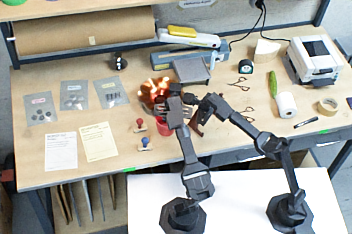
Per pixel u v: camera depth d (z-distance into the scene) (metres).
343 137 2.274
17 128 1.993
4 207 2.510
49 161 1.895
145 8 1.956
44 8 1.719
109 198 2.568
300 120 2.123
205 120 1.827
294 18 2.519
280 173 2.058
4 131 2.643
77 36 1.893
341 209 2.848
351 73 2.343
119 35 1.944
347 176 3.006
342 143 3.176
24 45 1.853
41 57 2.234
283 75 2.303
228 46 2.413
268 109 2.153
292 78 2.287
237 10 2.351
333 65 2.177
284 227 1.882
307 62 2.178
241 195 1.975
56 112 2.062
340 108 2.186
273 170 2.066
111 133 2.006
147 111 2.099
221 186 1.996
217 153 2.013
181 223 1.787
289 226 1.883
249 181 2.021
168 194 1.955
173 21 2.294
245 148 2.089
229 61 2.342
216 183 2.004
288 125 2.100
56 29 1.863
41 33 1.851
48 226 2.227
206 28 2.398
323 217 1.933
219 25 2.406
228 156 2.109
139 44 2.338
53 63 2.254
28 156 1.906
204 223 1.871
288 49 2.345
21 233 2.619
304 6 2.462
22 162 1.886
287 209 1.855
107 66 2.265
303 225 1.845
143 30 1.960
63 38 1.881
